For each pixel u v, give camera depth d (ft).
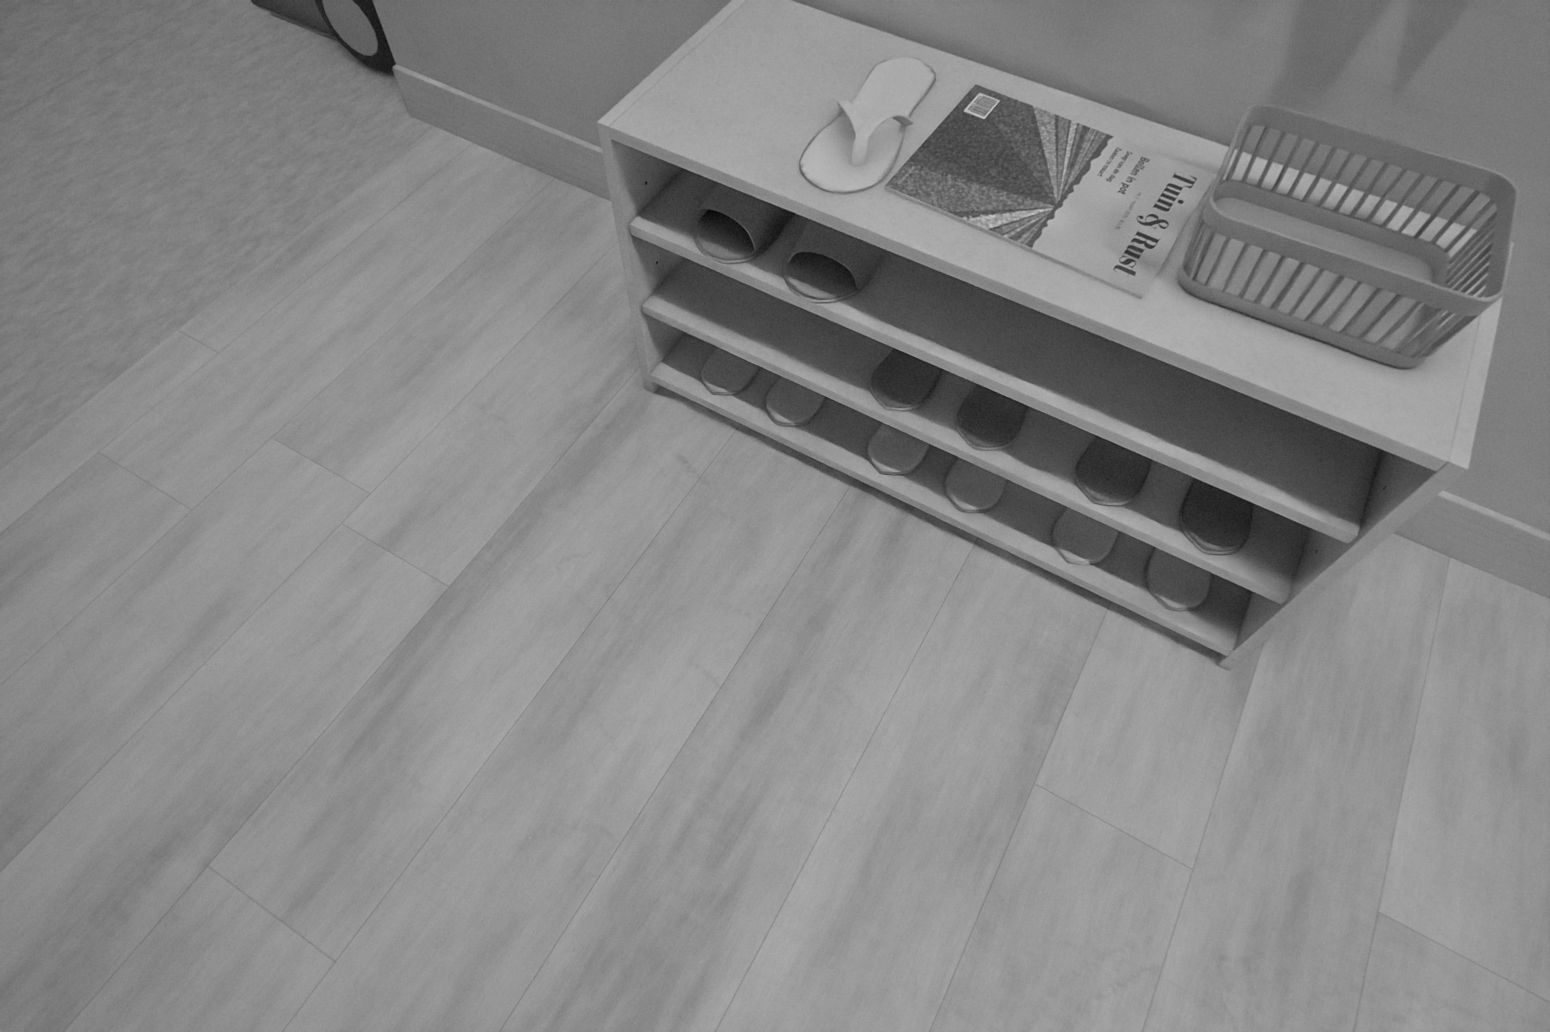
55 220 5.081
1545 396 3.344
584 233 5.095
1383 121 2.941
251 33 6.068
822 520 4.121
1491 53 2.664
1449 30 2.674
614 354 4.626
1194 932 3.236
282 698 3.638
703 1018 3.069
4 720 3.572
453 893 3.264
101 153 5.392
